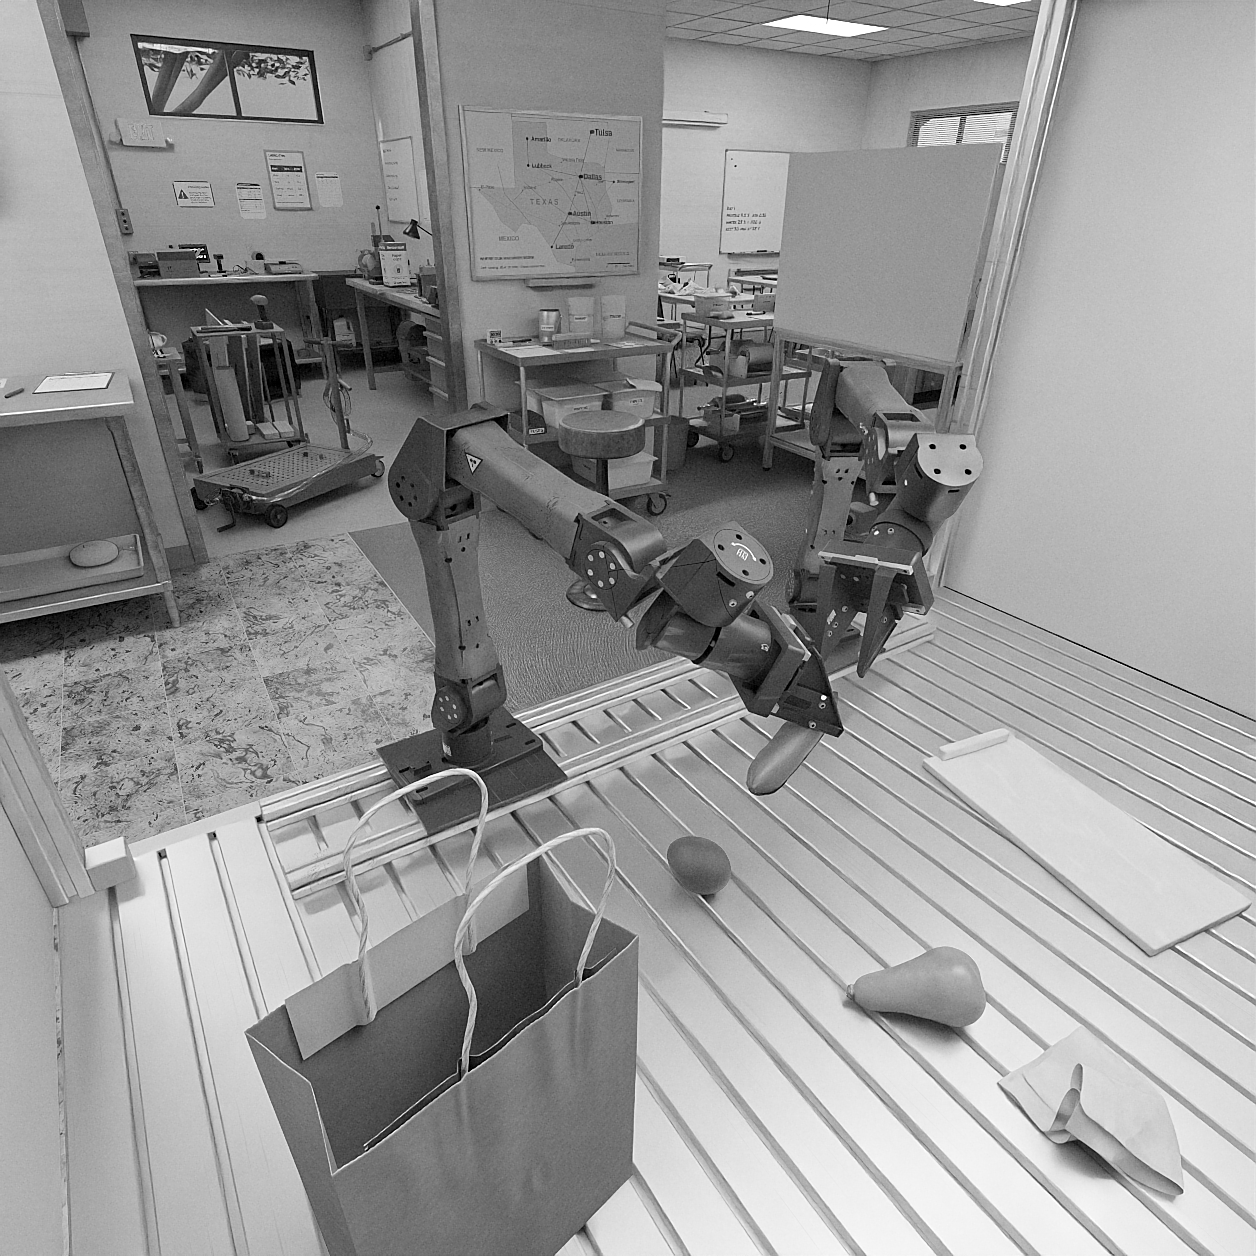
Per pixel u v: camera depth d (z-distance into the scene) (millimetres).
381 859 902
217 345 5392
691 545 625
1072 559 1348
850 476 1098
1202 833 967
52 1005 736
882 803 1009
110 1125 651
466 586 870
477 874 896
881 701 1226
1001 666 1309
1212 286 1083
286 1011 444
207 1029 727
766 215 9763
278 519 4054
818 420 1053
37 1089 626
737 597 627
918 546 778
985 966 796
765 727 1151
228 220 6985
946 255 3536
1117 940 825
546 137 3647
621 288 4174
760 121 9201
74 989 762
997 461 1415
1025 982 780
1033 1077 688
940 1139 648
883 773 1062
